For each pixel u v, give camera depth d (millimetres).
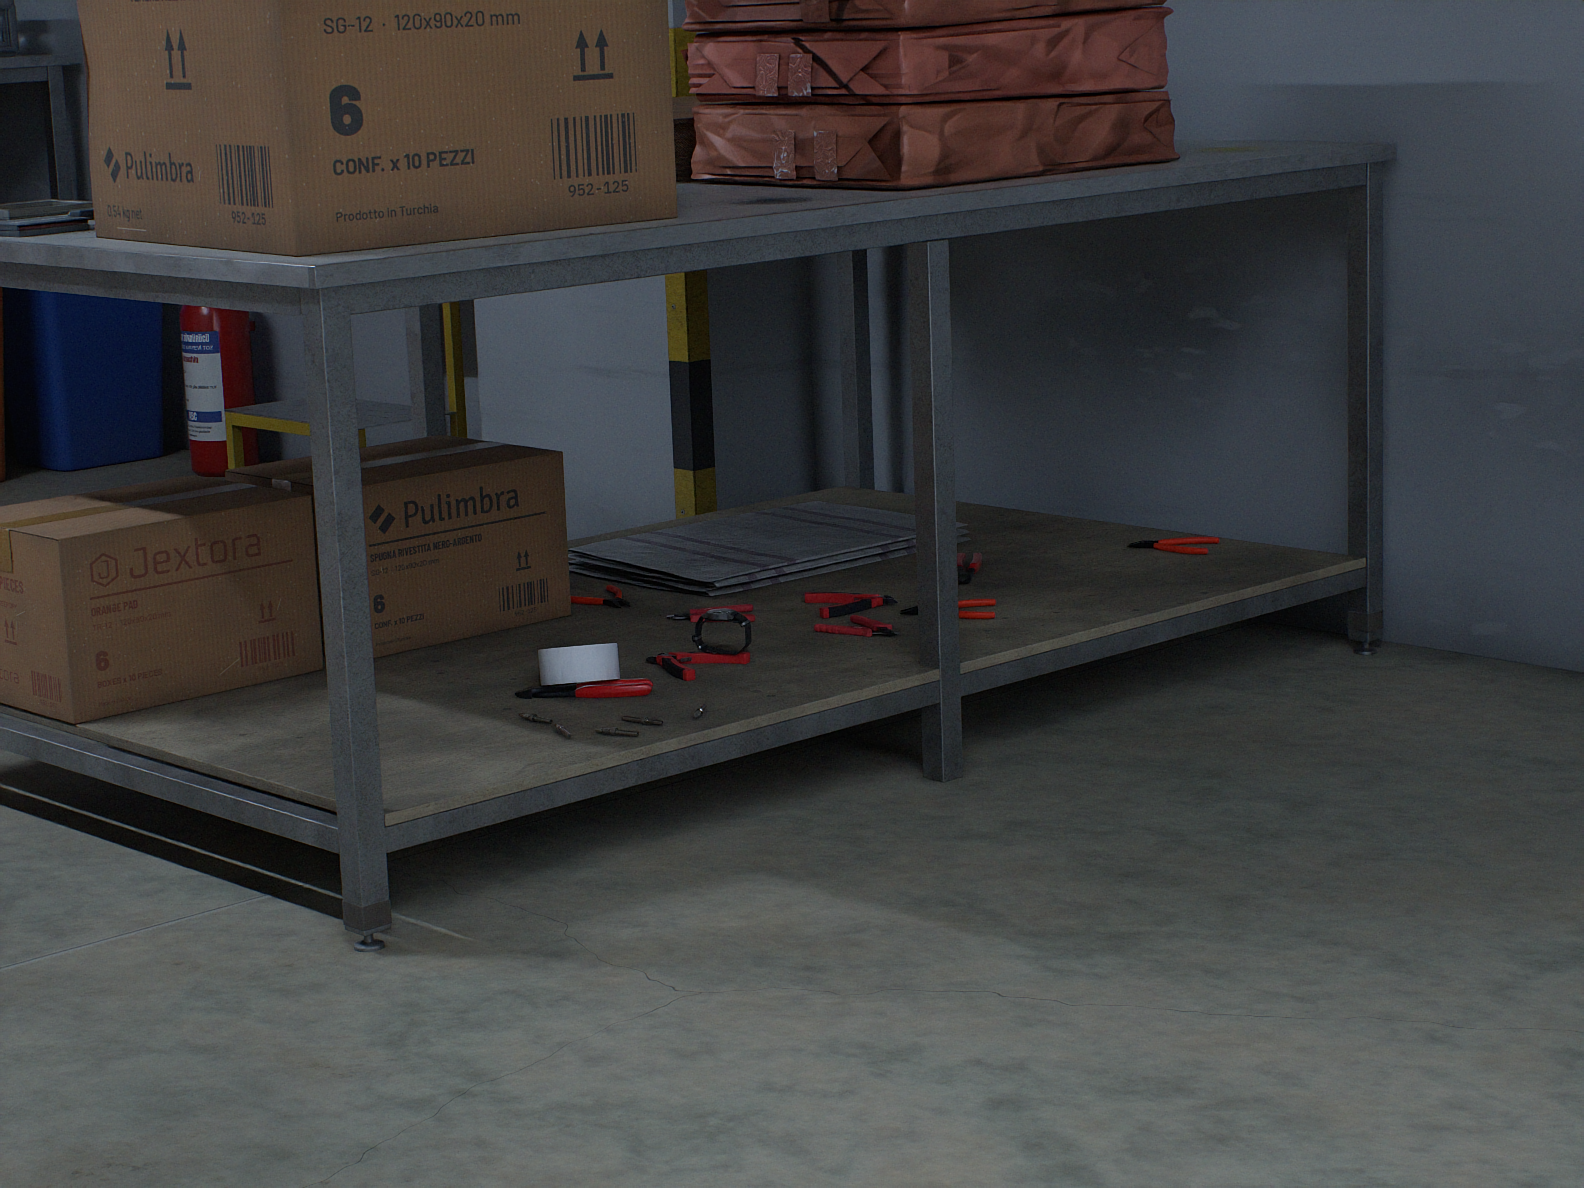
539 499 4562
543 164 3725
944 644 4194
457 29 3623
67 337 7155
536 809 3736
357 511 3495
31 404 7254
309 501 4280
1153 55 4463
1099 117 4392
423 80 3602
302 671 4307
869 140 4178
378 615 4386
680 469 5685
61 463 7220
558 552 4600
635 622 4566
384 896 3589
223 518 4187
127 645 4107
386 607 4394
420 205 3622
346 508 3484
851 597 4633
